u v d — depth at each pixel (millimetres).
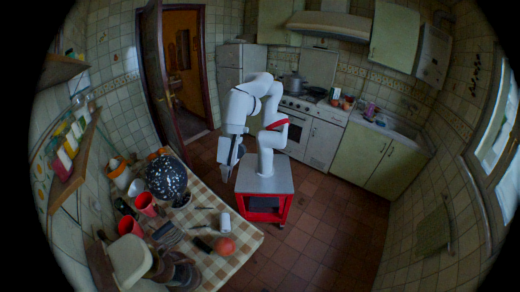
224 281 378
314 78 1812
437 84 795
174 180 468
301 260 1007
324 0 1025
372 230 1198
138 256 164
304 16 1175
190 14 1571
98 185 391
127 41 760
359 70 1450
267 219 1120
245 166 1012
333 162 1647
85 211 184
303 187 1664
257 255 1027
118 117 1054
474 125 346
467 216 249
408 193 1113
